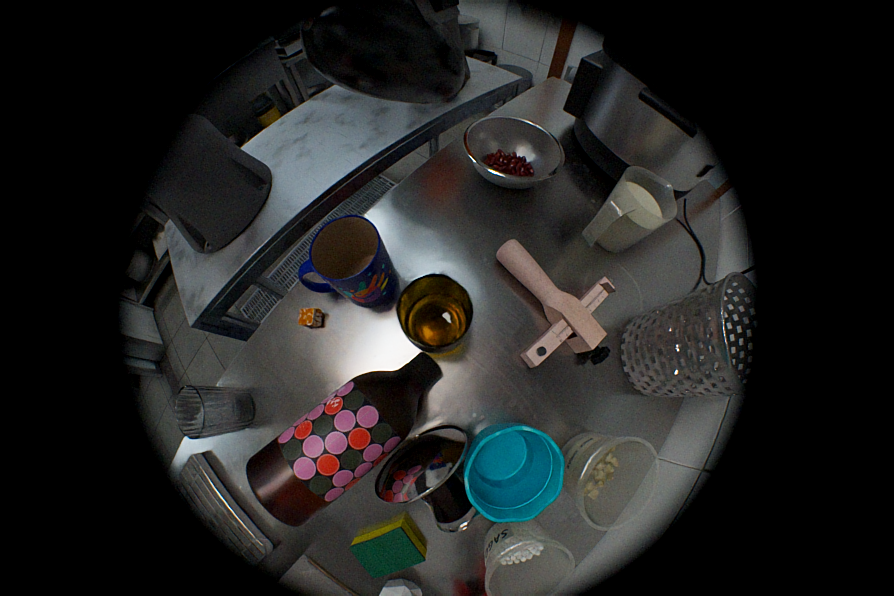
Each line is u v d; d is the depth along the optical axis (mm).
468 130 338
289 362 310
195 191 275
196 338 1166
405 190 385
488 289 332
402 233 361
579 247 348
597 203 372
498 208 370
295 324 325
